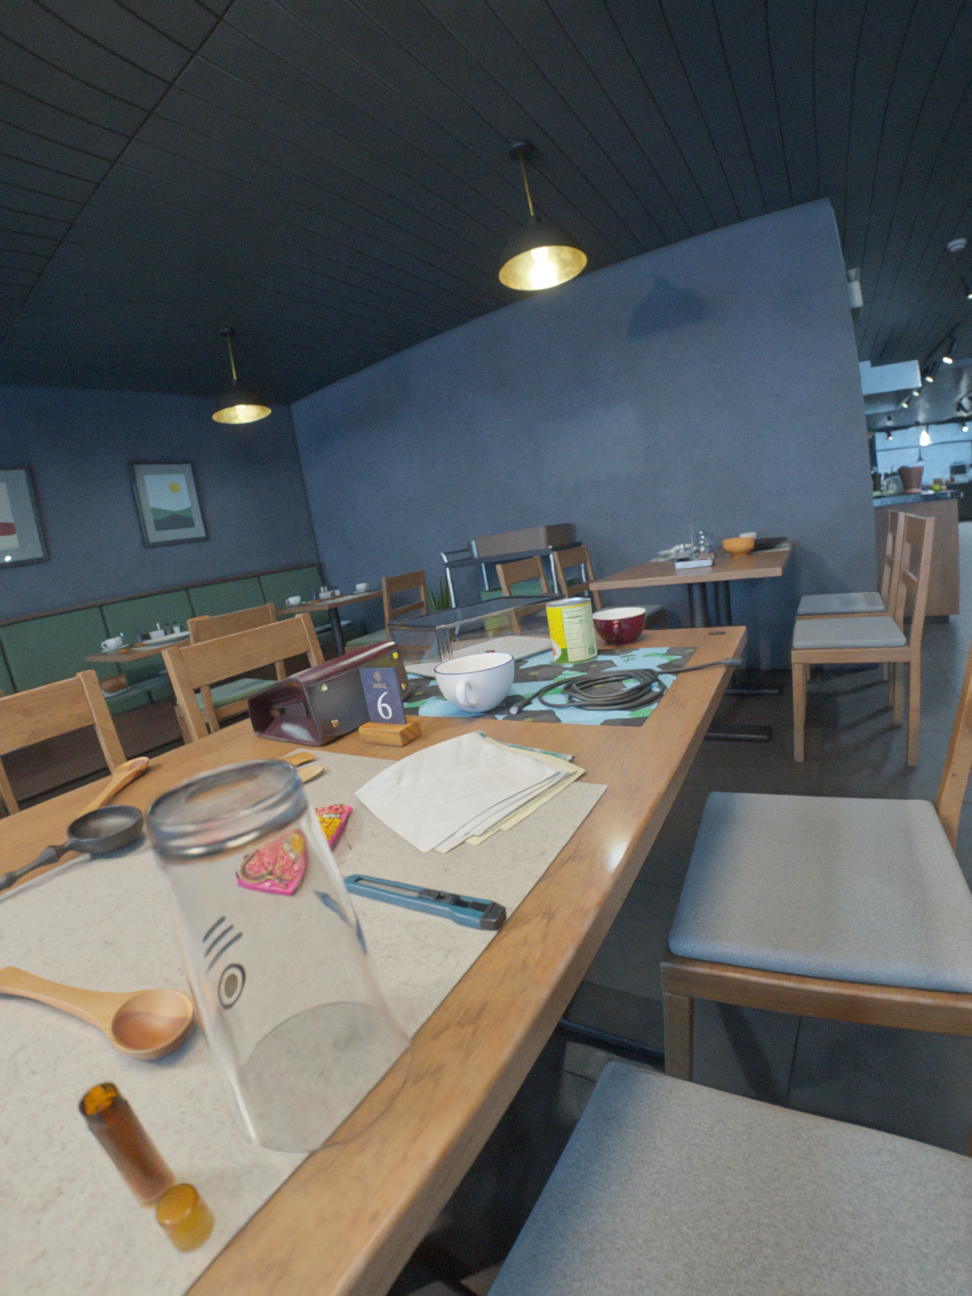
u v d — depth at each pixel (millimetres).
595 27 1226
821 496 2618
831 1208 298
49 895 397
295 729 726
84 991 267
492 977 269
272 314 2837
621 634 960
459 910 315
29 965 309
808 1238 285
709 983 588
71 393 3114
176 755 742
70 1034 250
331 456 4453
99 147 1347
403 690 827
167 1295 134
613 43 1287
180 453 3765
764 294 2490
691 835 1572
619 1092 434
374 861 398
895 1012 483
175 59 1126
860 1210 293
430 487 3978
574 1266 300
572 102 1540
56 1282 140
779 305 2467
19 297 1998
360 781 553
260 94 1312
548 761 501
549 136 1718
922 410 9511
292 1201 164
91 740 2821
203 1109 204
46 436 3006
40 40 1009
